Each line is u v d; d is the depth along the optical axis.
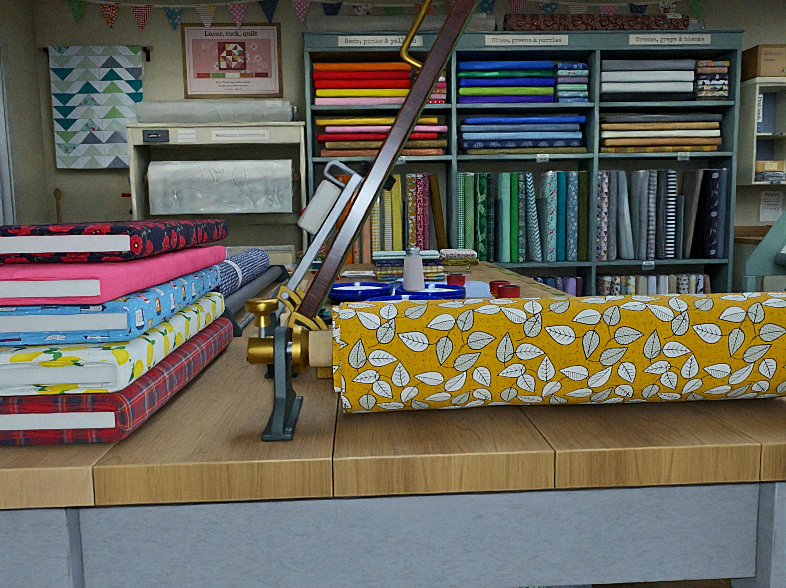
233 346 1.211
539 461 0.666
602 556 0.765
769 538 0.750
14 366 0.677
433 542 0.754
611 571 0.768
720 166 4.297
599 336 0.734
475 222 4.295
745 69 4.288
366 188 0.960
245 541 0.743
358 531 0.748
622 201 4.202
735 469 0.677
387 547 0.752
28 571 0.706
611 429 0.726
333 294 1.710
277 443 0.700
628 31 4.020
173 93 4.257
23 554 0.704
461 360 0.731
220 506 0.737
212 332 1.077
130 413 0.707
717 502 0.764
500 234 4.190
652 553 0.768
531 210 4.184
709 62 4.113
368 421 0.768
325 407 0.826
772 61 4.156
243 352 1.158
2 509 0.697
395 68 4.034
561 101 4.100
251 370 1.025
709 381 0.761
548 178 4.162
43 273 0.645
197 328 0.992
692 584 1.998
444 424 0.753
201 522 0.738
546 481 0.669
